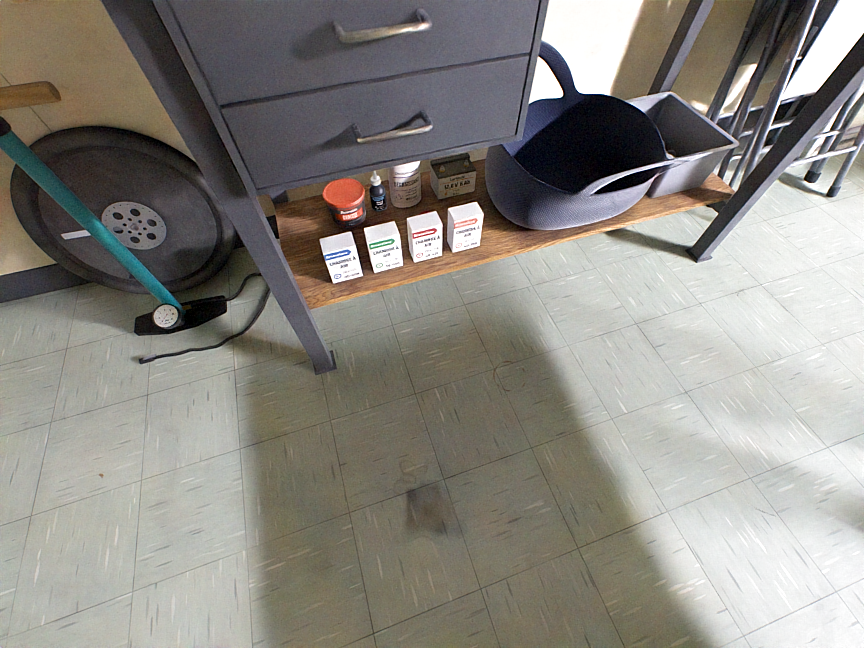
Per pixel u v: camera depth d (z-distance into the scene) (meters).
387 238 0.911
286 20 0.423
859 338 1.136
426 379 1.072
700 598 0.806
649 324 1.165
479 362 1.100
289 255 1.027
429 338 1.142
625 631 0.777
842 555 0.848
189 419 1.014
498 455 0.962
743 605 0.800
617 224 1.084
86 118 0.915
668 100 1.200
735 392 1.047
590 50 1.180
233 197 0.589
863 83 1.418
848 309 1.191
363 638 0.772
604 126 1.136
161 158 0.982
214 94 0.456
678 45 1.157
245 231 0.644
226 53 0.429
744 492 0.914
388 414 1.019
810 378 1.069
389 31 0.427
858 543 0.860
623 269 1.280
